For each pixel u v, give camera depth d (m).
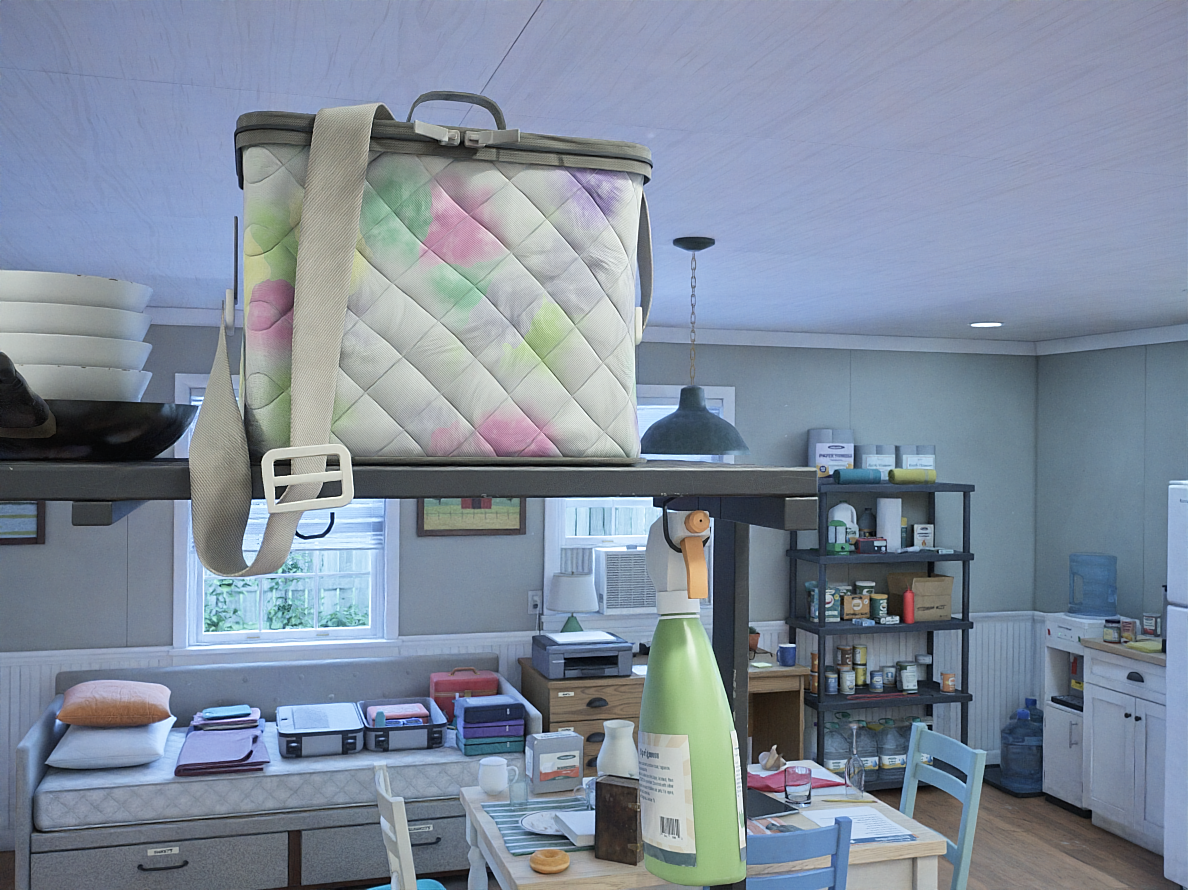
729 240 3.315
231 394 0.771
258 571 0.740
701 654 0.870
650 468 0.834
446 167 0.803
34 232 3.291
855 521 6.108
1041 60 1.729
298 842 4.502
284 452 0.720
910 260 3.650
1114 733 5.341
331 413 0.769
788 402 6.137
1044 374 6.523
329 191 0.769
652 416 5.928
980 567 6.489
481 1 1.516
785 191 2.656
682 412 3.272
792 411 6.144
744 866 0.832
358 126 0.768
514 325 0.814
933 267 3.792
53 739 4.705
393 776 4.602
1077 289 4.302
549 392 0.825
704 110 2.008
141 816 4.332
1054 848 5.200
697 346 5.984
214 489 0.740
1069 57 1.714
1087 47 1.670
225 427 0.762
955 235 3.201
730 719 0.854
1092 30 1.601
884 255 3.557
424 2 1.521
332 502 0.727
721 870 0.818
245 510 0.753
